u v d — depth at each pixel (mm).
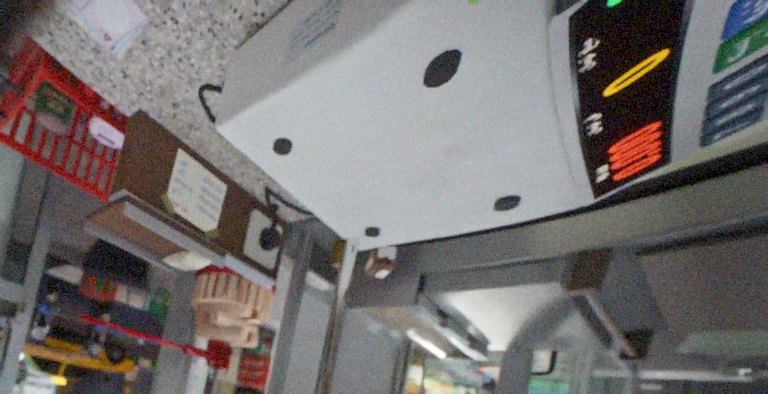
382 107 397
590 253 638
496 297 749
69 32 525
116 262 3058
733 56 397
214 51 497
